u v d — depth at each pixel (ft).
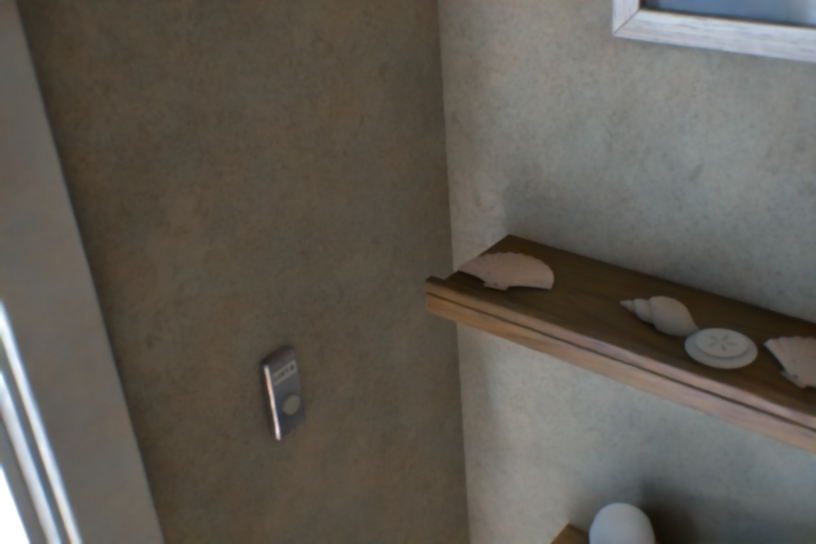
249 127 2.315
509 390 3.266
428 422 3.319
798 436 2.077
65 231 1.931
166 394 2.330
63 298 1.969
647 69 2.413
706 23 2.163
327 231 2.640
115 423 2.162
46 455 2.055
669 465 2.935
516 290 2.650
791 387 2.181
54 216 1.903
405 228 2.920
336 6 2.440
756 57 2.218
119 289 2.138
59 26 1.861
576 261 2.768
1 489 2.178
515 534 3.587
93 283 2.022
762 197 2.358
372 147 2.697
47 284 1.930
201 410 2.438
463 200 3.026
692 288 2.590
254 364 2.549
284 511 2.816
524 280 2.651
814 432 2.048
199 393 2.417
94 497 2.170
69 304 1.984
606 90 2.516
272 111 2.361
